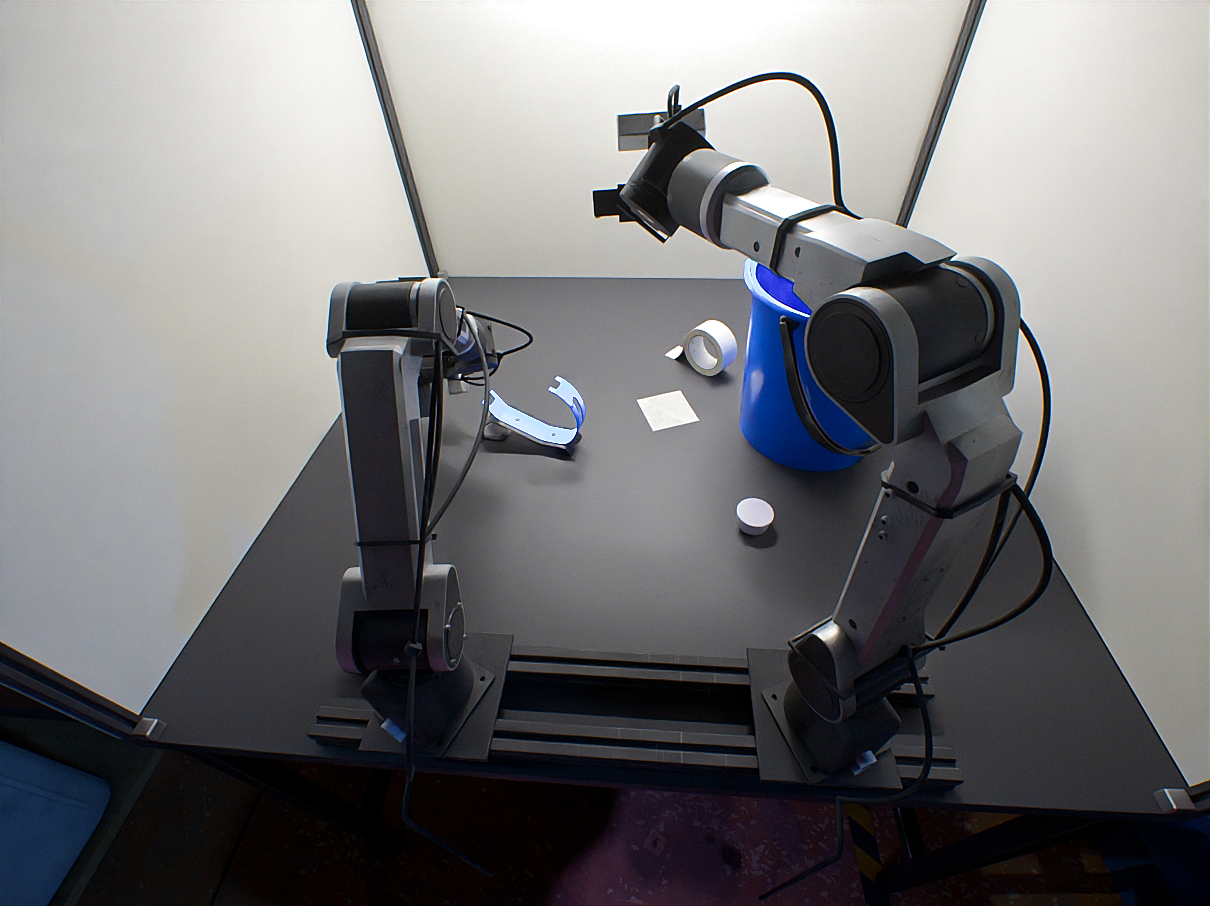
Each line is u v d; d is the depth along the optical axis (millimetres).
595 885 1083
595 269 1254
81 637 506
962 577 663
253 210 710
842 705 391
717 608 643
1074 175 660
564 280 1263
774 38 920
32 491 461
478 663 565
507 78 992
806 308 848
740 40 926
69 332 488
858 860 1099
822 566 681
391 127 1051
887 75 945
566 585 671
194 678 596
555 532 731
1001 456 267
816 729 468
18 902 850
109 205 519
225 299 669
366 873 1105
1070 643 598
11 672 432
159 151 570
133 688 561
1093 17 631
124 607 549
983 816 1146
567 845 1133
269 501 761
